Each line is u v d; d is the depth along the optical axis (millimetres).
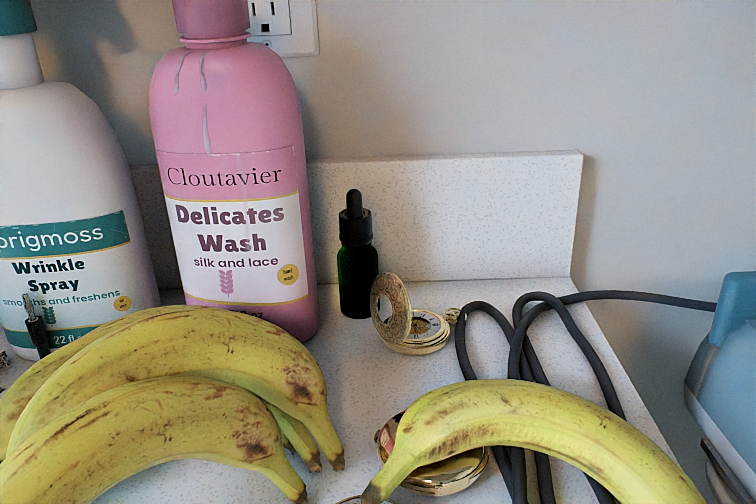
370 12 409
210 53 323
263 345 293
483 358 388
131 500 296
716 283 499
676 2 406
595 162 454
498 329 417
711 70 425
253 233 364
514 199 448
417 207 452
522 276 477
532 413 284
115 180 365
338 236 462
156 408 237
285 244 372
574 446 277
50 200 352
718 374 338
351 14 410
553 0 405
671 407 556
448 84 430
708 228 478
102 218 365
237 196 354
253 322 298
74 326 388
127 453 227
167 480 307
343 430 334
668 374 540
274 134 343
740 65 423
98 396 235
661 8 407
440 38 416
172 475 310
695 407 358
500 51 420
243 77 325
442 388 299
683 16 409
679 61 422
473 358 388
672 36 415
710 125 442
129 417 230
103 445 222
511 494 285
